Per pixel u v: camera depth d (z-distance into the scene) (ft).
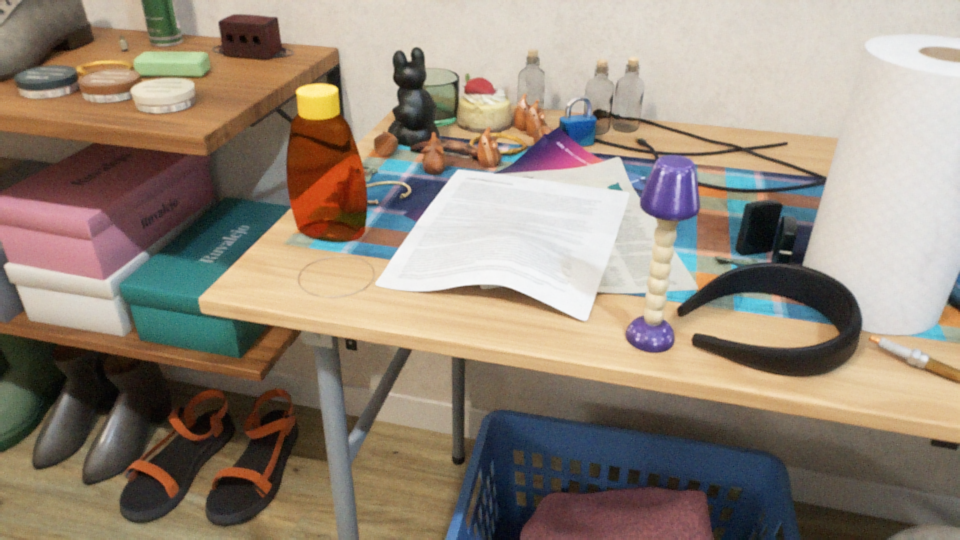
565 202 2.851
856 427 4.366
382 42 3.882
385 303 2.277
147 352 3.845
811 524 4.578
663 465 4.148
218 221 4.292
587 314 2.221
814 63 3.416
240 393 5.520
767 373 2.017
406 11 3.766
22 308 4.118
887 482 4.511
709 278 2.415
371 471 4.898
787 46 3.408
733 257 2.529
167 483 4.571
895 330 2.155
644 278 2.406
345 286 2.355
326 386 2.522
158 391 5.134
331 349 2.450
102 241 3.689
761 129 3.627
